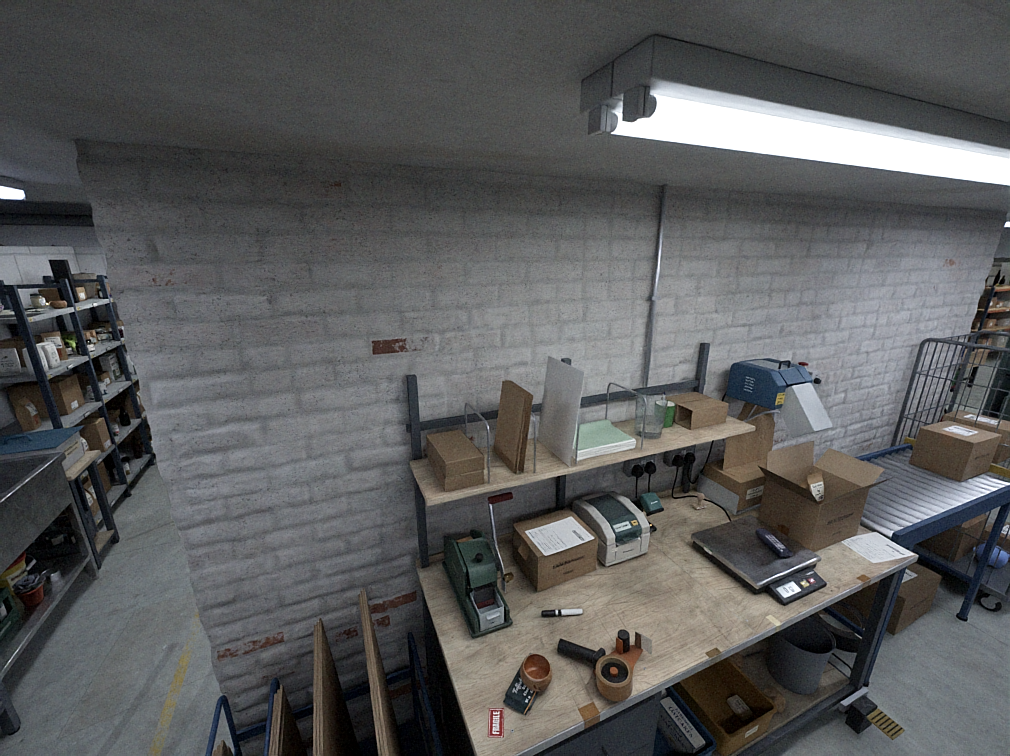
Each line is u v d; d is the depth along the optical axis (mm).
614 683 1117
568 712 1111
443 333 1449
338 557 1517
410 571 1650
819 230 2061
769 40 513
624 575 1581
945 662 2218
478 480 1313
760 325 2076
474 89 670
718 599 1472
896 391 2766
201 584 1350
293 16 462
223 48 535
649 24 477
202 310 1155
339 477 1436
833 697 1880
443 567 1601
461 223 1372
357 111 776
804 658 1807
